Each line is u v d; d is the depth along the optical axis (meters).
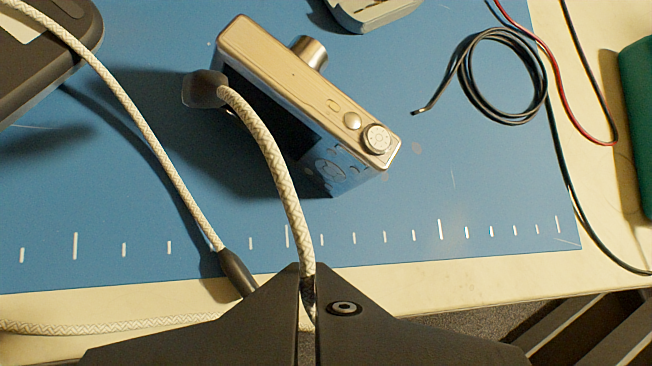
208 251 0.209
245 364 0.072
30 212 0.187
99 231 0.195
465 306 0.257
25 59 0.179
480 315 1.320
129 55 0.219
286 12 0.260
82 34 0.191
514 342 1.243
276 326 0.085
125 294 0.194
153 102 0.218
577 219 0.307
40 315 0.181
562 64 0.344
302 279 0.120
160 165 0.211
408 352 0.076
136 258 0.197
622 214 0.326
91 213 0.195
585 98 0.344
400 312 0.240
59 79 0.190
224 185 0.220
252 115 0.119
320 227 0.233
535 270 0.282
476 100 0.294
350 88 0.263
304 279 0.120
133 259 0.197
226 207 0.218
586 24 0.368
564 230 0.298
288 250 0.224
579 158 0.324
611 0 0.391
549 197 0.300
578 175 0.319
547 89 0.318
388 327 0.085
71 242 0.190
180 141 0.218
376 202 0.250
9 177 0.187
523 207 0.289
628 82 0.354
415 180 0.263
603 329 1.384
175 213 0.208
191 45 0.233
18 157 0.190
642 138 0.337
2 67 0.174
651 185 0.326
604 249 0.307
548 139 0.314
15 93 0.175
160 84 0.221
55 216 0.190
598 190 0.323
